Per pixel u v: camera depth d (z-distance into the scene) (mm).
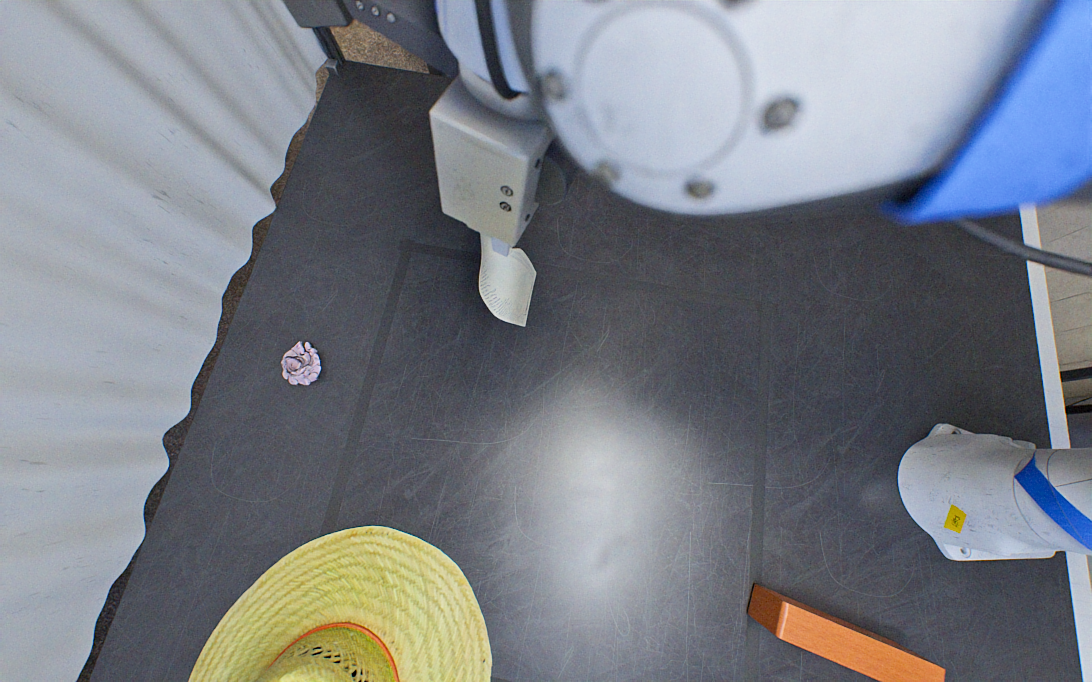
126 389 522
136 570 556
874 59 62
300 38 720
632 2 66
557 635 549
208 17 541
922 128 70
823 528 592
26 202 406
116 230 487
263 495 584
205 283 623
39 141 396
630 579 569
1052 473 446
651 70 72
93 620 536
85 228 458
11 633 448
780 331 667
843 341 666
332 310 656
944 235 721
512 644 545
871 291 690
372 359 638
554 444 612
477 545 575
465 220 299
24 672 464
